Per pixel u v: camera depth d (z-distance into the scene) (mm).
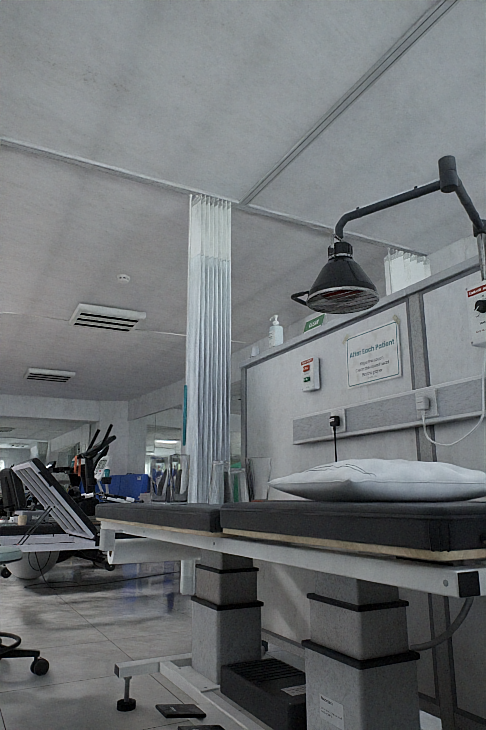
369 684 1191
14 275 4473
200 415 2853
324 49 2219
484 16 2068
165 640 2908
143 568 5856
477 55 2250
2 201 3355
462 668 1572
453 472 1205
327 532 932
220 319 3032
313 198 3326
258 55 2249
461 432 1665
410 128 2695
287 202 3370
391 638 1256
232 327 5850
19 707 1982
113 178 3114
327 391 2291
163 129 2700
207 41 2179
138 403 9820
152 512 1716
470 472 1256
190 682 1783
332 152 2882
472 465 1618
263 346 6225
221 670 1707
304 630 2251
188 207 3427
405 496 1133
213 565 1919
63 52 2232
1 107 2546
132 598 4118
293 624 2323
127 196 3301
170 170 3039
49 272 4414
